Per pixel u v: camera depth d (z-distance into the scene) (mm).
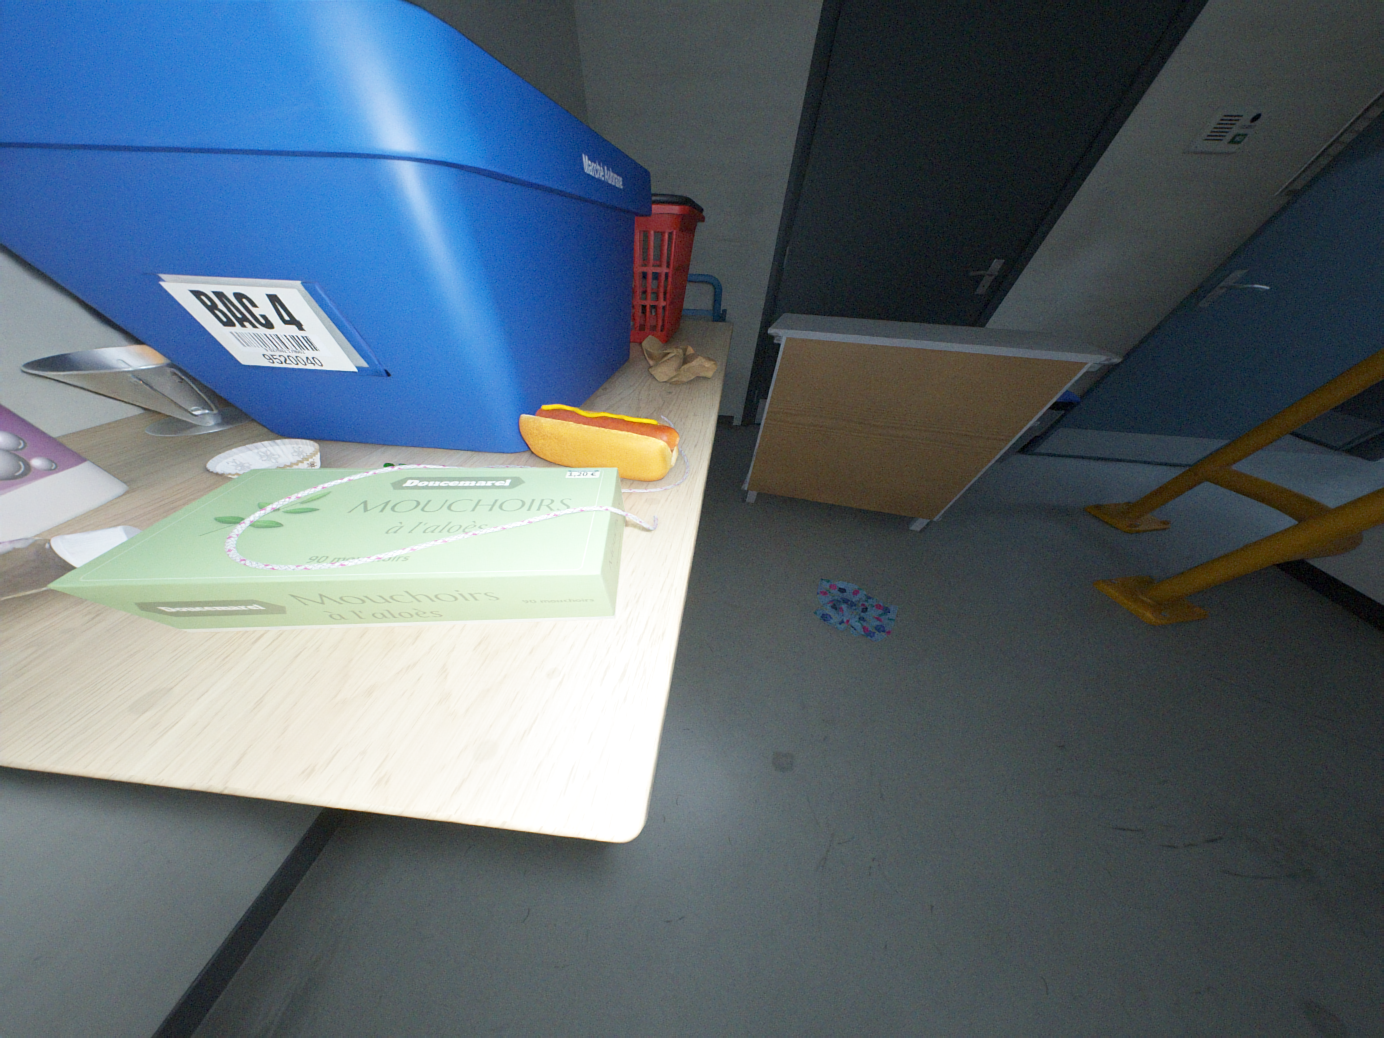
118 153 183
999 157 1342
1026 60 1167
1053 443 2126
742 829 752
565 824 136
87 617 200
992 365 994
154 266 231
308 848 677
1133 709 980
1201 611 1211
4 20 139
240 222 204
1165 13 1078
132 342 402
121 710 163
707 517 1602
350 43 139
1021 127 1280
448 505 202
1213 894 698
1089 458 2179
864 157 1375
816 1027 564
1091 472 2057
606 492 217
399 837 725
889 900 677
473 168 189
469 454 361
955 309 1757
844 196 1468
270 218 201
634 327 782
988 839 753
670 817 764
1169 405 1867
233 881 572
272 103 150
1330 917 679
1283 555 987
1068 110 1240
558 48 1111
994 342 998
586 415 300
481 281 236
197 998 540
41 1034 408
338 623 194
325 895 659
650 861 709
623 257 495
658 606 219
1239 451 1326
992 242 1541
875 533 1551
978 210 1464
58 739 153
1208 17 1076
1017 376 1000
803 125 1315
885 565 1396
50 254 230
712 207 1533
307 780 144
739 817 768
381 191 186
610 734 161
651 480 317
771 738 893
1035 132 1286
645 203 466
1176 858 738
